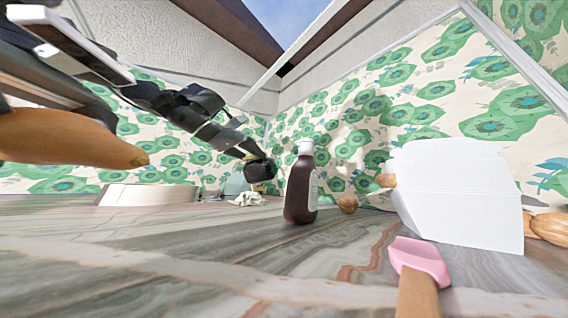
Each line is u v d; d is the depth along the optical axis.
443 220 0.196
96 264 0.113
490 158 0.189
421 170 0.218
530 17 0.283
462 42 0.431
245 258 0.131
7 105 0.097
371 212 0.410
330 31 1.223
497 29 0.370
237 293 0.089
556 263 0.146
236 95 1.230
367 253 0.151
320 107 0.831
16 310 0.072
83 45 0.144
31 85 0.134
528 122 0.302
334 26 1.184
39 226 0.190
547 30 0.263
